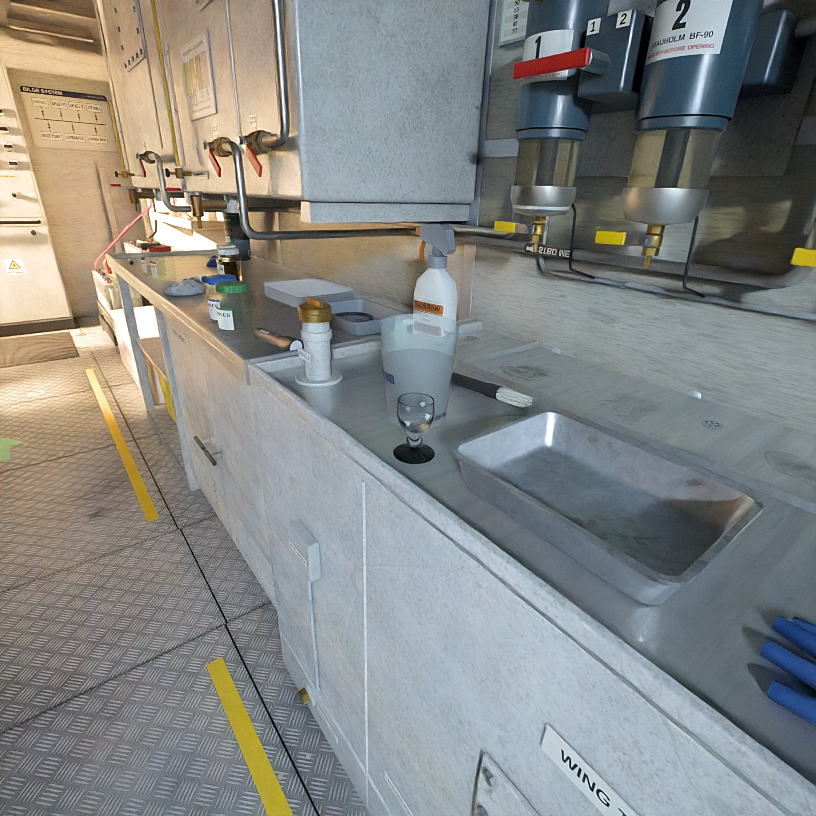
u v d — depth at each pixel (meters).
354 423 0.715
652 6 0.755
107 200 4.027
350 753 0.935
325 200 0.920
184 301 1.421
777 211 0.700
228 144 0.992
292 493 0.848
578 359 1.026
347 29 0.831
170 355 1.662
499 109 1.038
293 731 1.069
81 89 3.724
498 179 1.083
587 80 0.664
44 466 2.021
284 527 0.934
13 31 3.400
